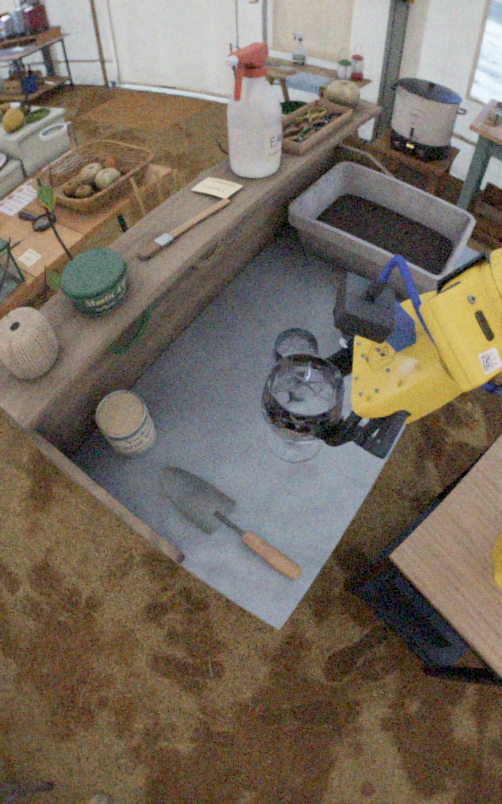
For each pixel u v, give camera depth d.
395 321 0.331
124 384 0.880
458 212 1.005
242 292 1.022
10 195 1.358
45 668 1.292
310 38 2.320
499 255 0.275
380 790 1.072
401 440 1.716
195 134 2.880
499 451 1.028
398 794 1.055
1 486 1.627
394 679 1.286
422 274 0.884
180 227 0.662
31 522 1.561
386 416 0.377
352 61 2.032
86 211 1.243
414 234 1.064
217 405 0.884
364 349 0.403
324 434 0.440
